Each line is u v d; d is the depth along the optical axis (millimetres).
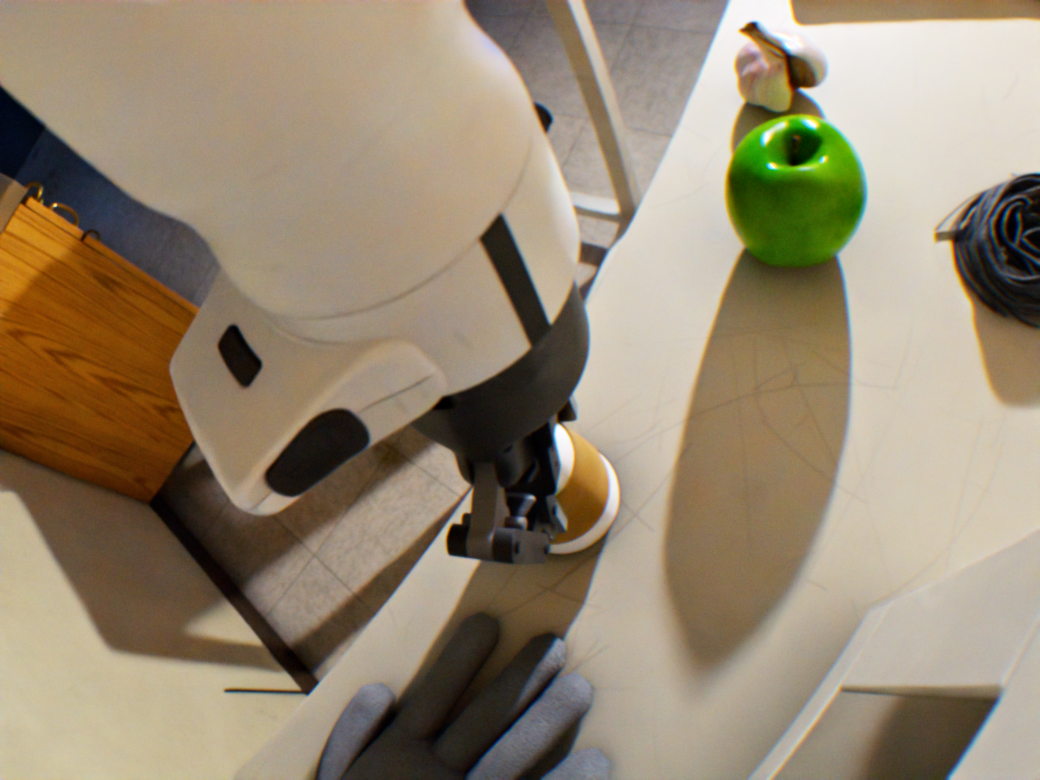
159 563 1375
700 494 249
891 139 192
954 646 67
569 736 259
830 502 194
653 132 1022
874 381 187
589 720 254
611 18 1152
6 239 1239
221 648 1152
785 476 216
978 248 141
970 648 59
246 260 135
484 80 102
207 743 837
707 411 258
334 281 123
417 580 365
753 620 208
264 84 87
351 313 129
